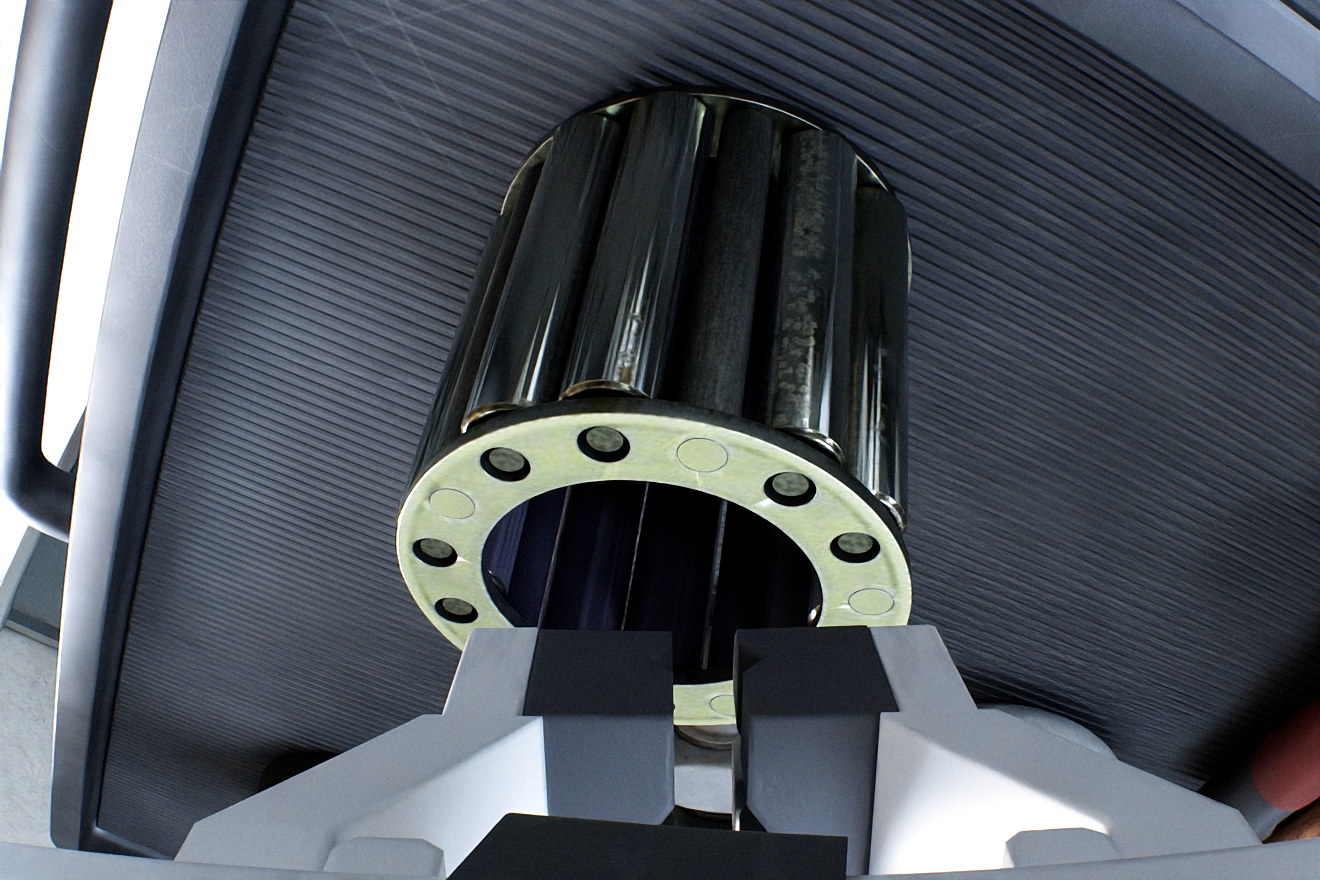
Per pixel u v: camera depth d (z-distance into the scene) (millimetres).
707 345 160
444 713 82
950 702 83
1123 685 301
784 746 83
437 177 212
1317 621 275
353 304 236
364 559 295
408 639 319
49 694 515
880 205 197
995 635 290
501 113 201
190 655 340
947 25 181
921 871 80
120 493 266
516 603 192
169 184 201
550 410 153
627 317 159
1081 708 310
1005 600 280
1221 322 215
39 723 506
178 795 414
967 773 75
